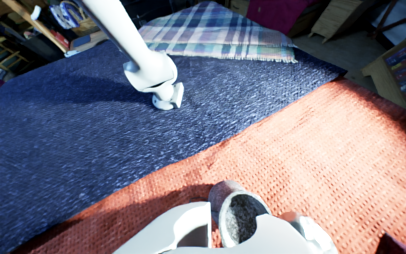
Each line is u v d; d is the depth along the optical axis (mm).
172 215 68
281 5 1203
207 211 100
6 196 265
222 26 507
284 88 313
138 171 252
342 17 1094
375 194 199
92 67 490
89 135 320
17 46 1507
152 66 221
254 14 1500
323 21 1215
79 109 375
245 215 130
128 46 162
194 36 490
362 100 284
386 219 182
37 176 279
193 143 268
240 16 533
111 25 131
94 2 108
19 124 375
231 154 258
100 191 241
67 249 218
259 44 412
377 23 1234
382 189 201
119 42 153
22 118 387
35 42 1162
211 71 388
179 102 328
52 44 1258
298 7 1095
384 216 184
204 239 84
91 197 238
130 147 287
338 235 180
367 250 169
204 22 546
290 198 209
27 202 252
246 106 300
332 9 1125
